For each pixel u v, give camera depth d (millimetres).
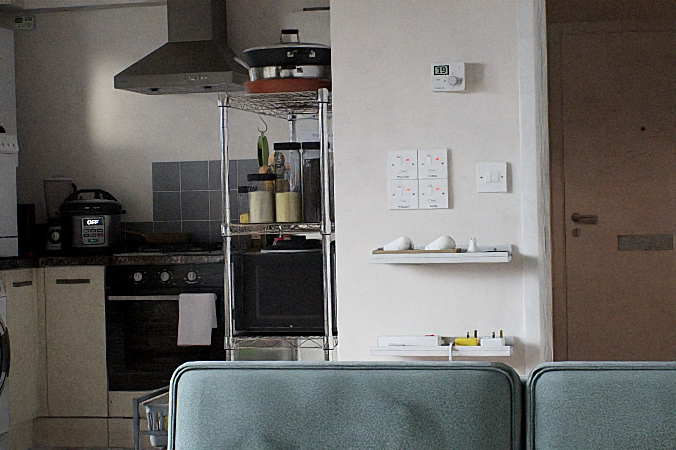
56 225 7299
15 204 6856
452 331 4291
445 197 4277
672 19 7722
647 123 7782
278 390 2820
